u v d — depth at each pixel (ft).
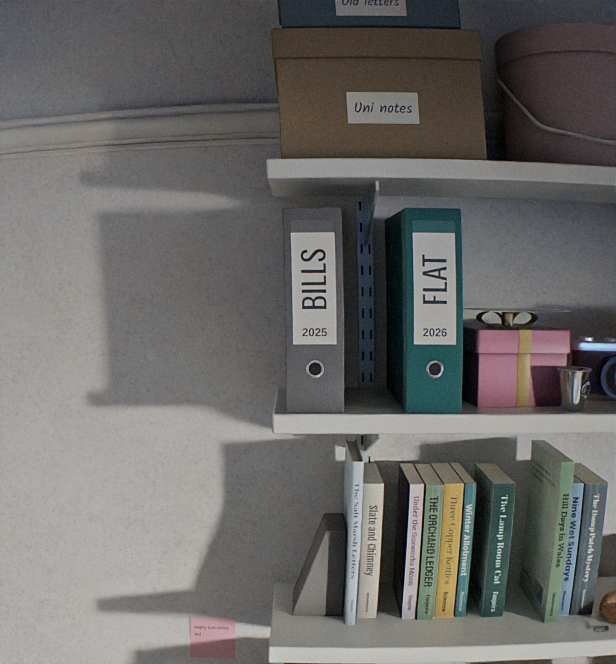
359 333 3.953
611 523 3.839
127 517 4.394
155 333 4.207
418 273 3.104
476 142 2.991
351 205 3.898
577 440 3.822
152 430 4.291
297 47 3.069
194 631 4.415
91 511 4.431
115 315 4.236
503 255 3.770
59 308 4.292
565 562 3.408
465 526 3.515
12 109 4.174
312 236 3.171
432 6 2.931
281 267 4.022
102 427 4.344
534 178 2.917
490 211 3.750
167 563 4.388
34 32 4.081
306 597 3.737
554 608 3.375
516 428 3.089
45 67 4.101
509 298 3.797
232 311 4.108
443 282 3.087
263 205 3.991
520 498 3.934
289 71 3.106
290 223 3.181
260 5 3.820
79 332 4.290
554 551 3.339
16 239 4.281
